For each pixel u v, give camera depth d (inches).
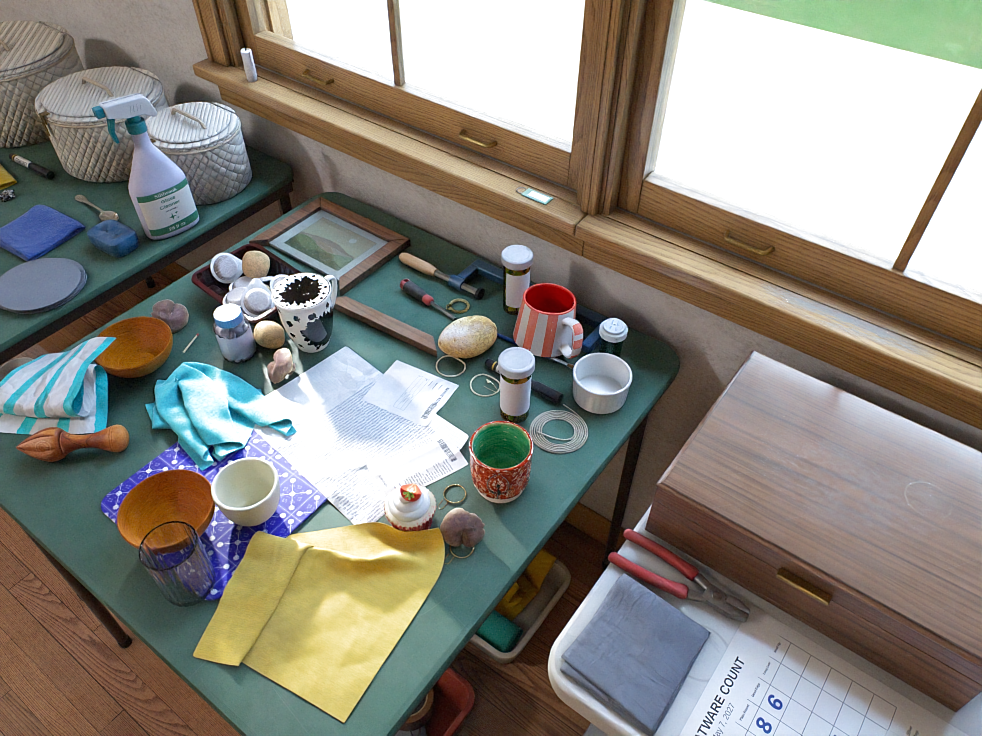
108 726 59.45
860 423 37.89
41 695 61.10
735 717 31.99
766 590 35.16
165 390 44.90
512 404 43.45
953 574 32.12
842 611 32.77
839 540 33.24
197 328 50.37
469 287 52.43
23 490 41.35
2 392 45.24
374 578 37.65
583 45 43.05
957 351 39.40
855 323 40.84
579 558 69.74
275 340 48.08
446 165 51.94
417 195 57.96
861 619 32.32
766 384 39.73
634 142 44.77
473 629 36.06
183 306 50.16
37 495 41.12
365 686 33.98
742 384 39.72
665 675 32.89
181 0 61.66
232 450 42.47
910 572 32.18
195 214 57.96
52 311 51.53
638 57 41.22
